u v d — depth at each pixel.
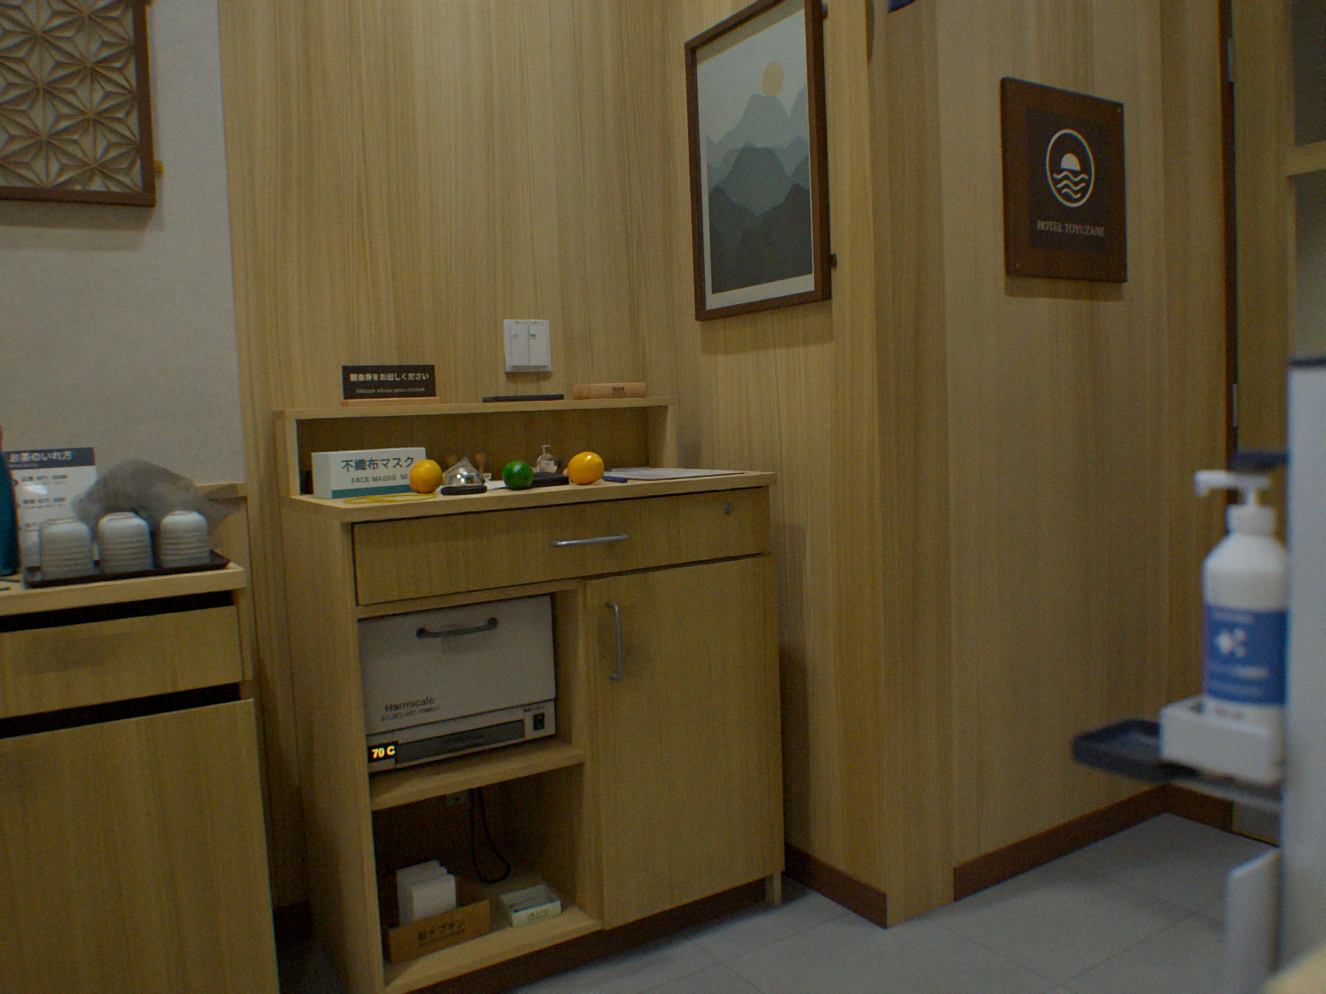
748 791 2.172
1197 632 2.543
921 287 2.087
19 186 1.818
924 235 2.085
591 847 1.998
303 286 2.123
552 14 2.389
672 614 2.050
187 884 1.632
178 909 1.626
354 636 1.734
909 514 2.098
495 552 1.844
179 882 1.626
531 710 2.032
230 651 1.654
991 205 2.189
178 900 1.626
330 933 2.031
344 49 2.142
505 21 2.328
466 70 2.286
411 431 2.231
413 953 1.884
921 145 2.070
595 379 2.495
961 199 2.140
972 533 2.203
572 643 1.998
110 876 1.571
